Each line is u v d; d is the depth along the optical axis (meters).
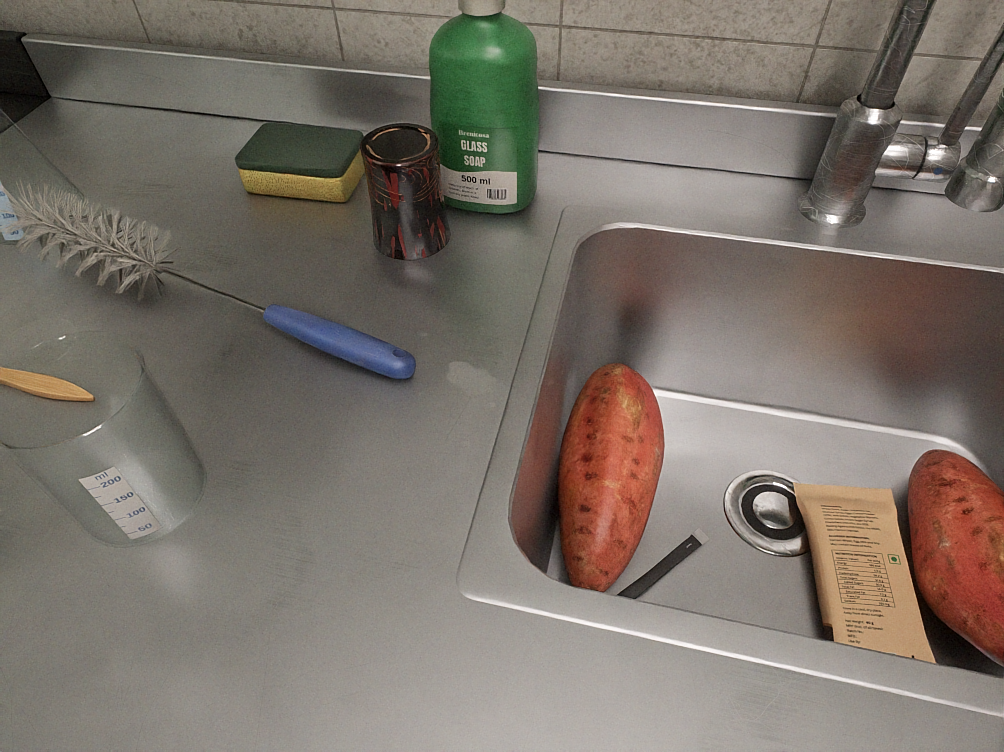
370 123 0.641
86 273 0.519
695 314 0.593
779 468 0.605
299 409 0.428
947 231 0.535
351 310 0.487
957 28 0.498
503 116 0.491
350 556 0.361
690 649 0.326
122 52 0.646
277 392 0.437
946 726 0.302
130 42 0.650
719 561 0.548
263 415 0.425
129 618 0.341
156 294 0.501
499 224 0.551
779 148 0.569
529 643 0.330
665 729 0.304
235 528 0.373
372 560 0.359
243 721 0.309
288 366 0.452
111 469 0.319
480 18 0.461
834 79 0.543
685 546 0.550
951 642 0.503
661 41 0.552
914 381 0.589
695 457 0.614
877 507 0.553
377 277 0.510
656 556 0.552
